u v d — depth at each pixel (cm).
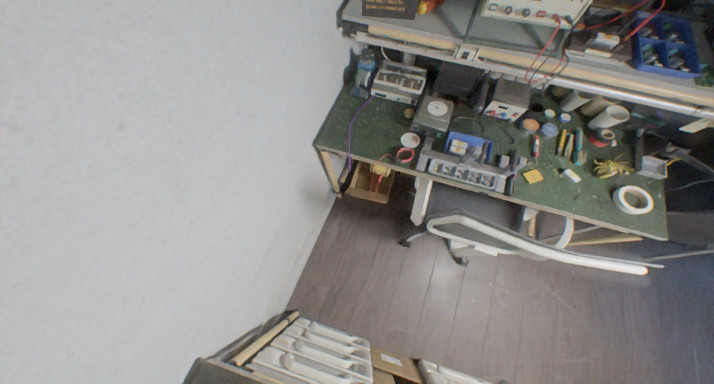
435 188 109.7
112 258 31.6
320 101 78.4
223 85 38.8
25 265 23.6
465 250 90.0
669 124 178.0
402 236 145.4
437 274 137.7
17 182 21.1
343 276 136.7
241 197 54.9
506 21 64.7
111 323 34.8
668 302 133.5
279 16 45.5
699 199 103.8
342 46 79.6
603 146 83.5
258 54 43.8
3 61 18.2
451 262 140.2
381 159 80.7
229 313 70.2
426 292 134.1
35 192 22.4
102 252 30.1
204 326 59.5
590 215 74.3
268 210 70.5
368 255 141.1
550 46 61.4
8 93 19.0
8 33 18.0
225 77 38.6
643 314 131.2
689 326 129.3
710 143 172.2
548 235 146.6
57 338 28.7
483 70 74.7
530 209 109.2
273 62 48.6
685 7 68.2
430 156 79.2
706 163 166.2
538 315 130.5
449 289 134.8
